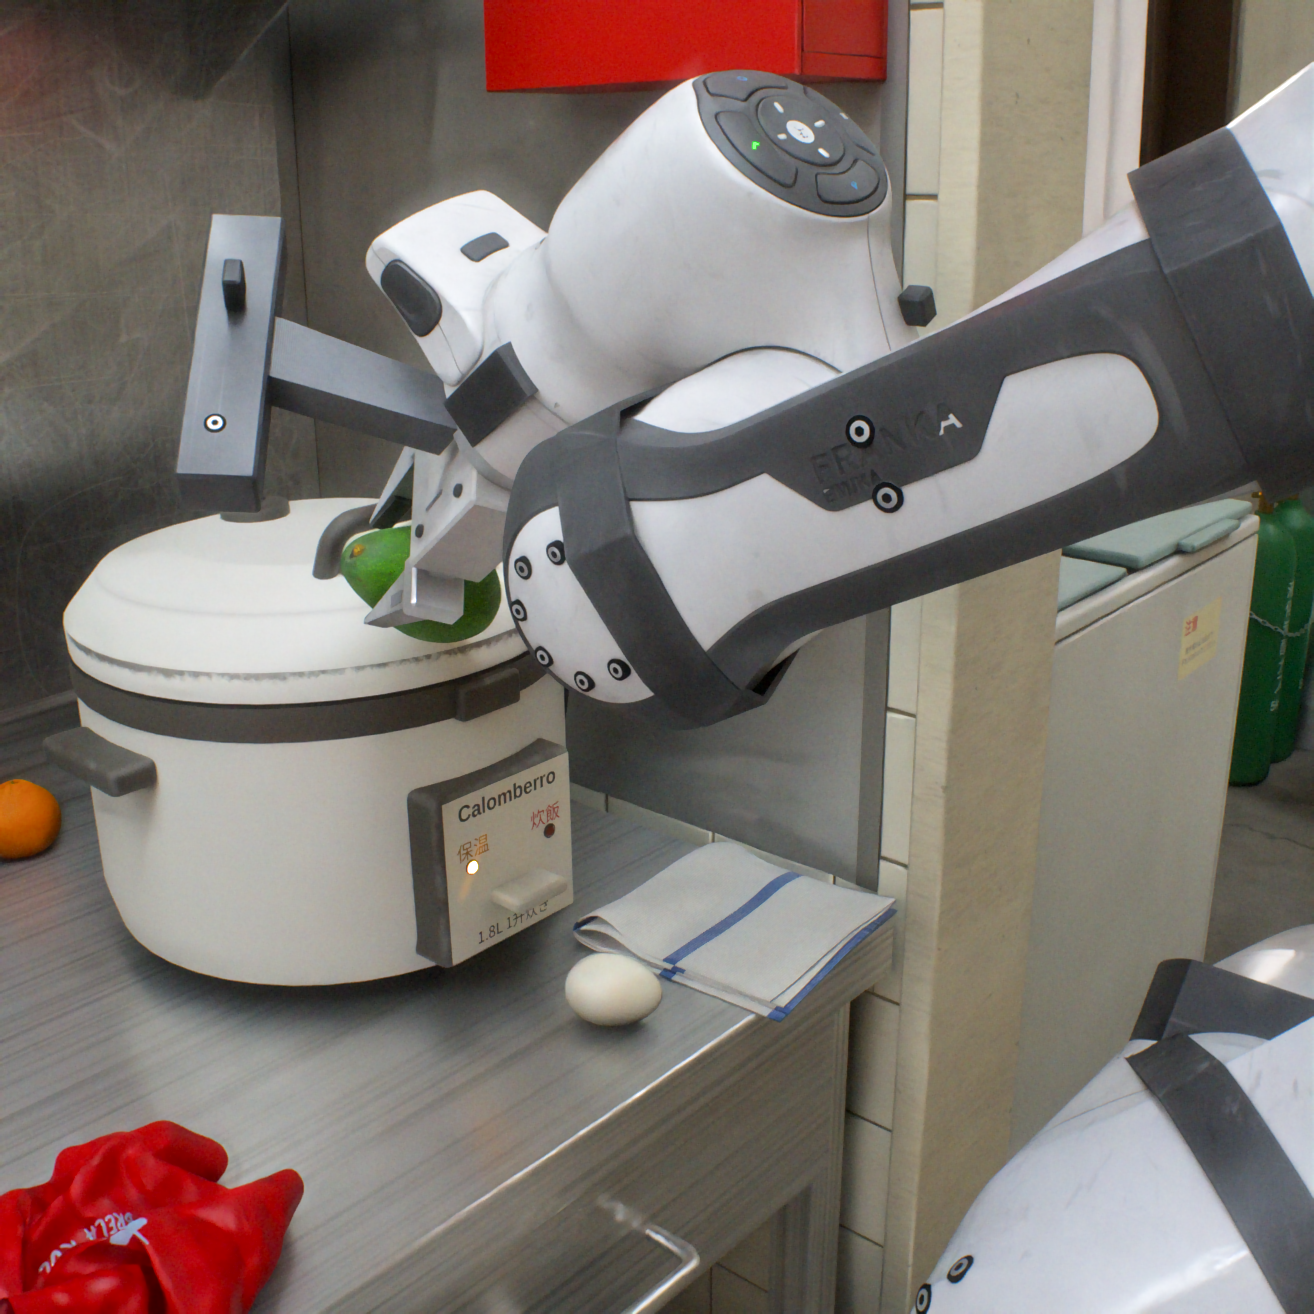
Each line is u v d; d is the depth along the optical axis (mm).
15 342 1019
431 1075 768
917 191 810
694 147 447
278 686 752
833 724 945
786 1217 987
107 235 1054
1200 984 419
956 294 802
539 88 863
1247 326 311
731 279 465
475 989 849
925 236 814
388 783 784
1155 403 328
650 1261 806
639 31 802
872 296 469
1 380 1017
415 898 810
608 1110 738
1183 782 1609
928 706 883
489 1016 822
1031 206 826
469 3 1000
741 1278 1147
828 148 462
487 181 1032
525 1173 693
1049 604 946
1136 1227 333
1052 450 344
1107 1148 360
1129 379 328
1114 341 327
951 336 350
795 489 384
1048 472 347
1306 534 2940
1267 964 446
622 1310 795
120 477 1104
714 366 486
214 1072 770
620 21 809
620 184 471
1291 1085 338
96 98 1024
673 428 430
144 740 784
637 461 416
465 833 796
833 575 390
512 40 867
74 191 1028
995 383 345
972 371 348
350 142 1120
